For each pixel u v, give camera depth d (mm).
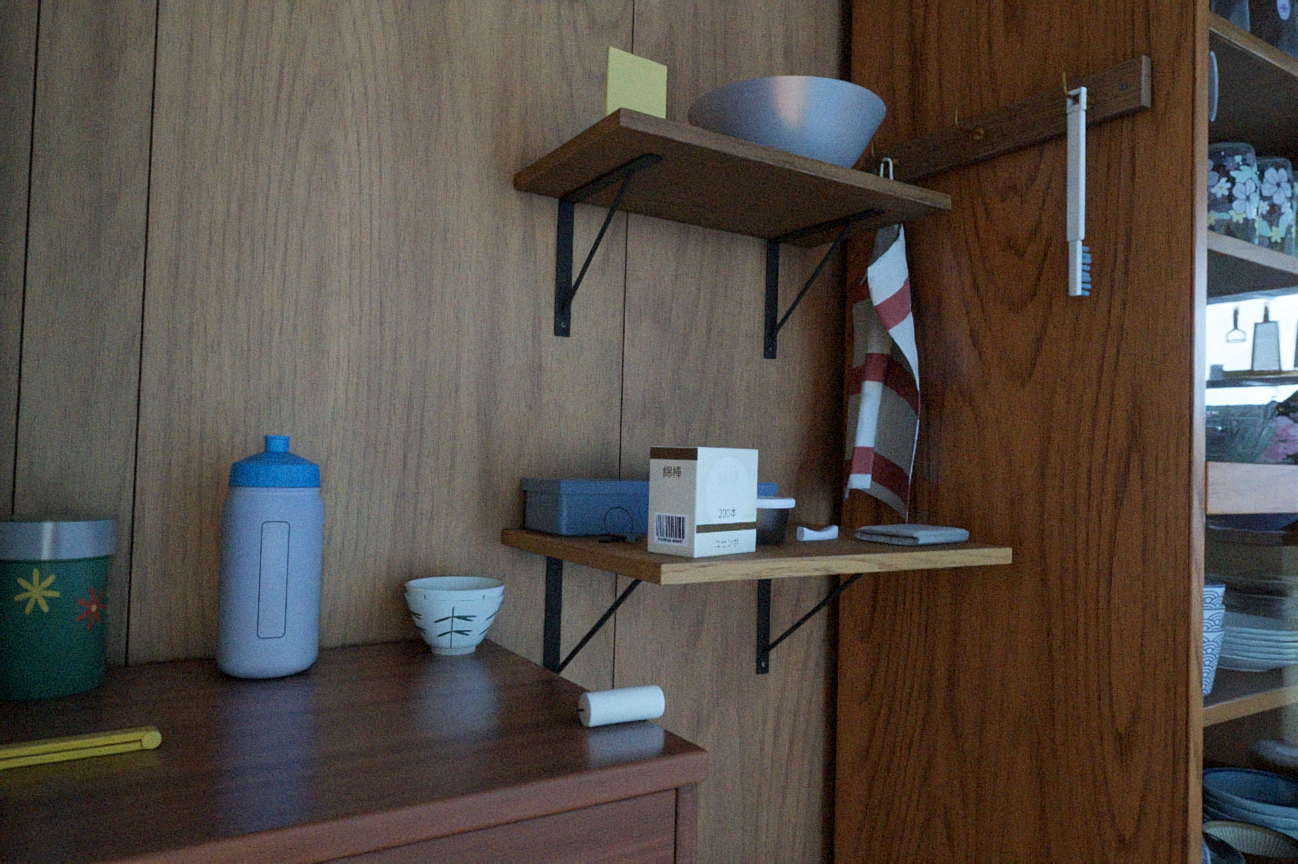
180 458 744
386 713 596
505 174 902
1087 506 830
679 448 695
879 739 1034
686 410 1017
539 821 489
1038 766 861
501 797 469
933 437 986
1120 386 808
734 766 1047
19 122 688
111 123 721
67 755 491
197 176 753
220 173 763
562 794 487
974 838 919
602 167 828
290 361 791
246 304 773
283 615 671
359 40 827
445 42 871
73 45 708
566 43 941
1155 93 792
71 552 614
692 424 1021
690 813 544
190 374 749
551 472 926
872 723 1045
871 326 1011
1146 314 790
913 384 994
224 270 764
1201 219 763
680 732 1007
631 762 515
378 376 832
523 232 912
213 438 758
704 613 1027
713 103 897
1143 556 784
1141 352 793
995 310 924
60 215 702
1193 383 754
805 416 1113
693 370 1023
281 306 788
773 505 797
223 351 762
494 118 897
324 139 809
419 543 851
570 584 936
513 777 485
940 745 960
